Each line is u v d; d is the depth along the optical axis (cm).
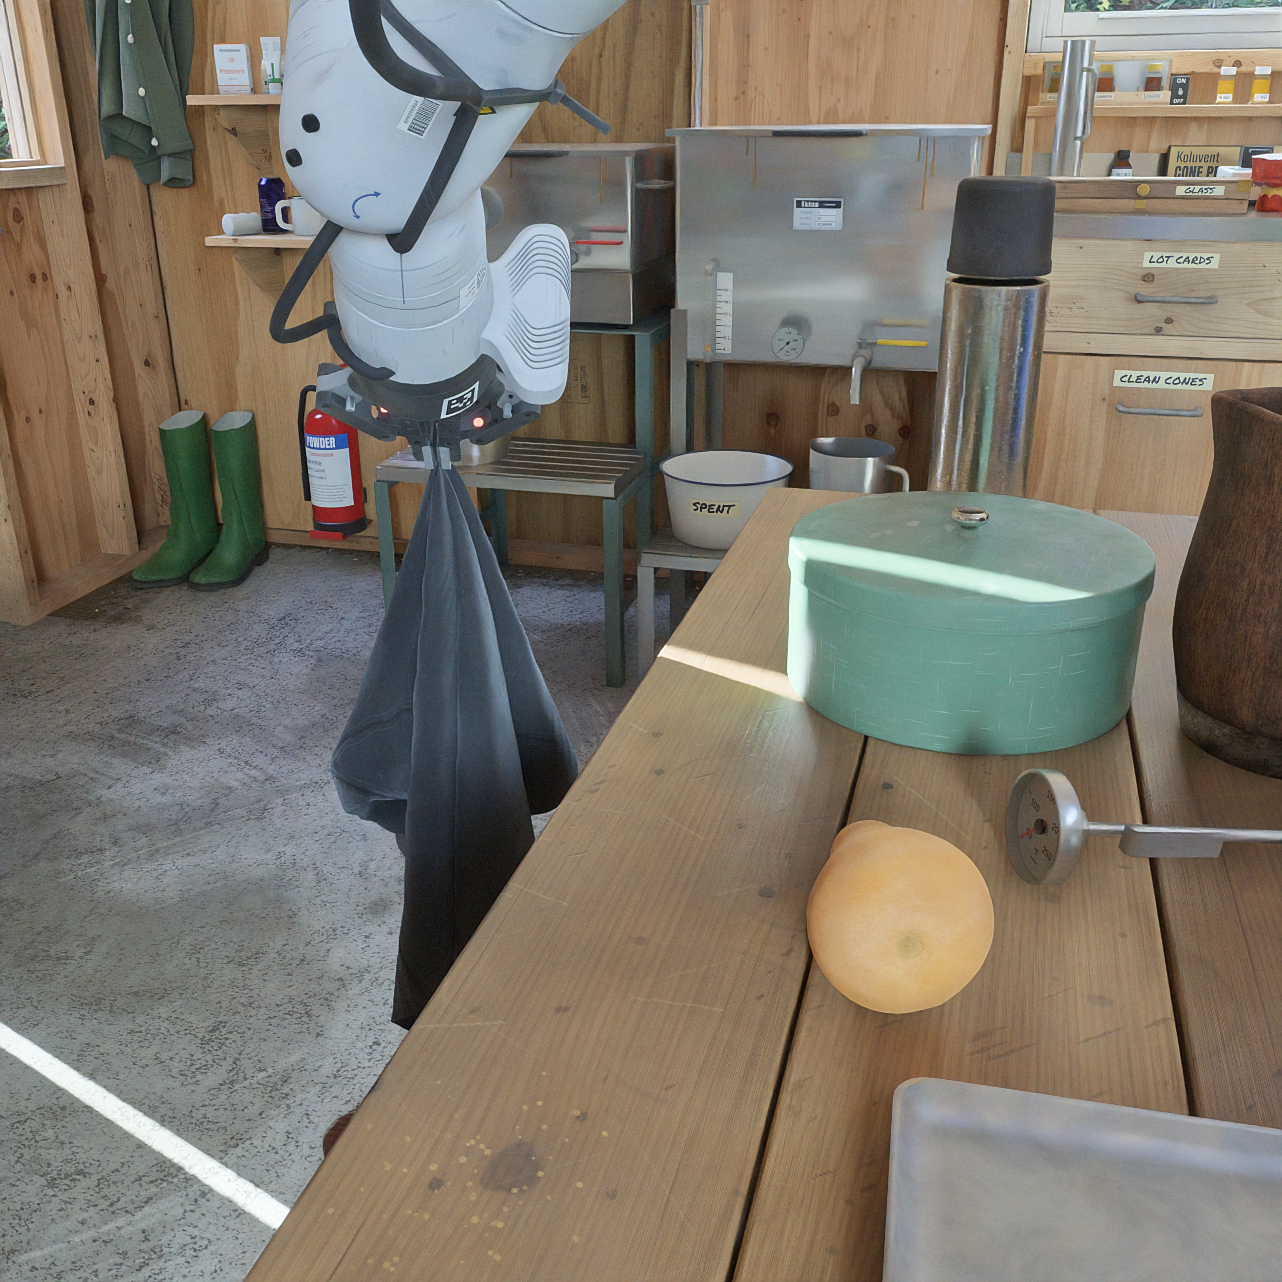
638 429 254.3
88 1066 153.1
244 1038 157.5
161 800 211.8
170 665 263.0
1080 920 53.0
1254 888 55.0
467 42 39.7
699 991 48.9
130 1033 158.5
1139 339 205.2
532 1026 47.1
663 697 73.2
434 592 79.2
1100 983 49.2
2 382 281.2
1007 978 49.5
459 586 80.3
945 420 96.7
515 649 84.8
